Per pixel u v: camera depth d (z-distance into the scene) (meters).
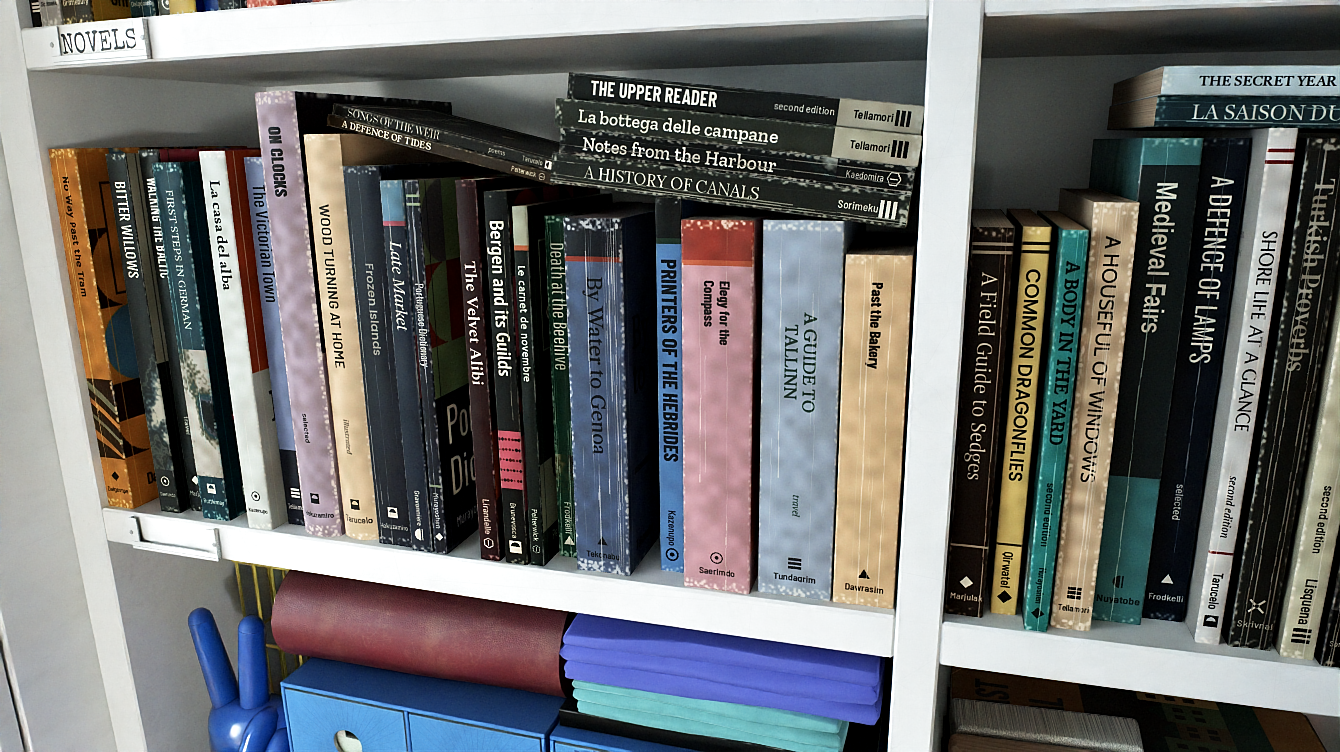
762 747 0.529
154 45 0.517
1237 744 0.548
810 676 0.517
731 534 0.489
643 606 0.511
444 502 0.541
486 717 0.579
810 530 0.479
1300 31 0.440
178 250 0.557
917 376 0.434
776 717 0.521
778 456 0.474
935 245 0.417
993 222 0.445
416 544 0.552
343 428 0.552
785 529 0.483
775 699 0.519
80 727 0.651
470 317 0.503
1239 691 0.425
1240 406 0.407
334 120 0.526
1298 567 0.412
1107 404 0.421
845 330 0.447
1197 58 0.553
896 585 0.501
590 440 0.504
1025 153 0.596
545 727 0.568
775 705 0.521
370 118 0.521
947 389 0.431
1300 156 0.381
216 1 0.523
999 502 0.458
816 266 0.445
